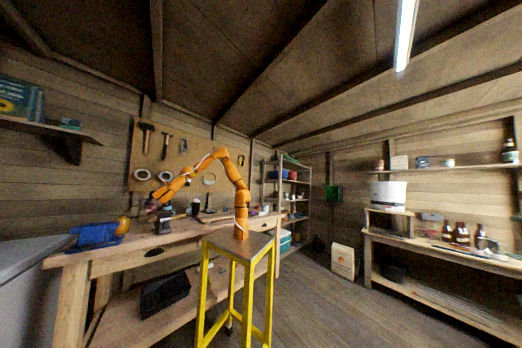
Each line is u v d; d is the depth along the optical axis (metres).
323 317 1.095
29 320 0.575
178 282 1.075
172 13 0.609
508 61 0.741
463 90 0.884
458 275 1.304
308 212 2.570
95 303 0.862
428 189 1.492
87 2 0.586
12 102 0.654
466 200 1.302
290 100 1.157
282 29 0.648
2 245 0.628
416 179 1.568
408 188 1.613
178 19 0.630
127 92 1.088
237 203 0.748
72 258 0.518
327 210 2.368
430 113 1.235
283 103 1.203
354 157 2.098
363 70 0.840
